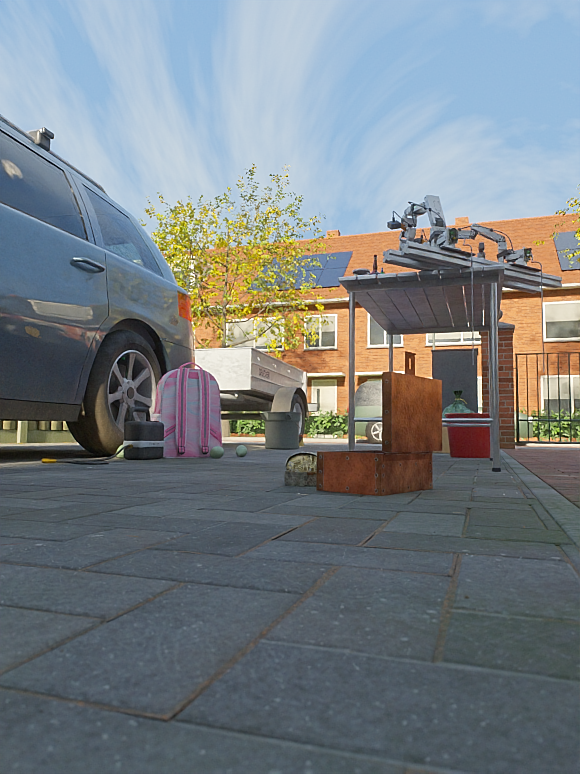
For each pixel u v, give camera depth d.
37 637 0.346
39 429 5.991
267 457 3.062
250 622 0.379
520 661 0.320
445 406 6.148
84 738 0.232
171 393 2.838
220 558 0.572
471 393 6.075
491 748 0.231
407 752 0.227
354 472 1.223
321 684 0.288
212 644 0.339
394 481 1.223
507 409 6.114
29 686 0.281
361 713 0.258
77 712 0.254
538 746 0.233
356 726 0.247
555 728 0.247
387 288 2.225
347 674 0.300
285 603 0.423
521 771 0.215
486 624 0.382
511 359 6.143
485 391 6.199
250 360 5.222
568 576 0.518
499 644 0.346
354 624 0.379
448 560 0.579
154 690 0.277
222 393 5.615
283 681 0.290
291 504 1.021
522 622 0.387
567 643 0.349
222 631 0.361
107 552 0.592
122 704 0.264
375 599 0.437
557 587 0.479
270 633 0.360
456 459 3.109
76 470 1.835
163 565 0.538
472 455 3.337
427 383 1.303
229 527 0.760
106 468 1.950
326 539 0.686
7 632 0.354
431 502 1.083
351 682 0.290
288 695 0.275
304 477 1.374
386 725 0.248
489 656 0.326
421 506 1.013
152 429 2.620
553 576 0.517
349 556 0.592
